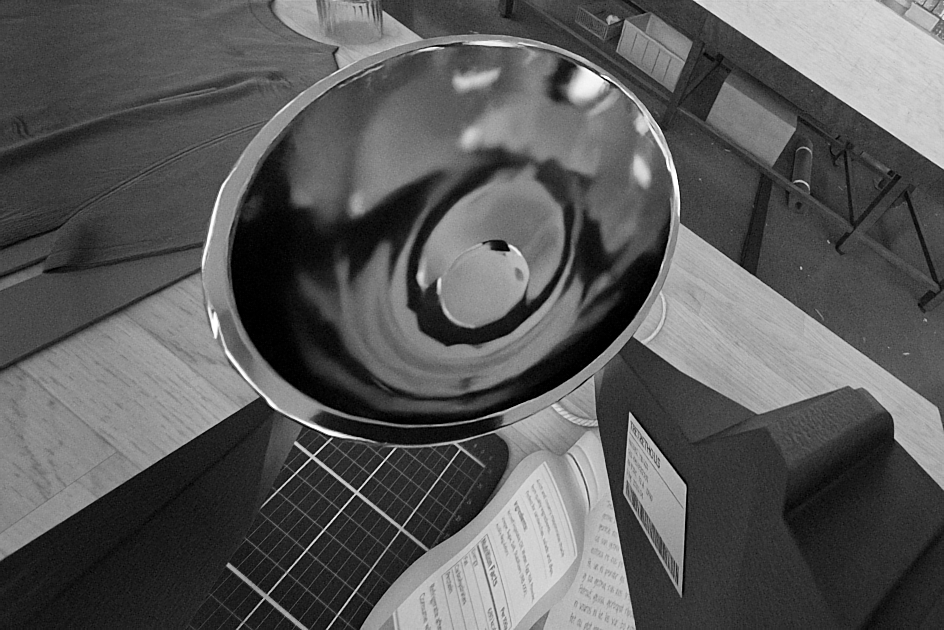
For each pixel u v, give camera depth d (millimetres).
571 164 118
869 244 2009
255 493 56
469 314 104
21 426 235
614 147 110
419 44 70
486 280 112
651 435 68
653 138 100
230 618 222
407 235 96
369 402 64
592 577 302
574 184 121
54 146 328
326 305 70
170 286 309
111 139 352
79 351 265
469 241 113
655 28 2831
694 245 624
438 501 292
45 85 359
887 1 1762
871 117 1694
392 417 62
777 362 534
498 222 118
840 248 2067
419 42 71
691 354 481
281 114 52
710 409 68
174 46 444
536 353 96
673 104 2058
